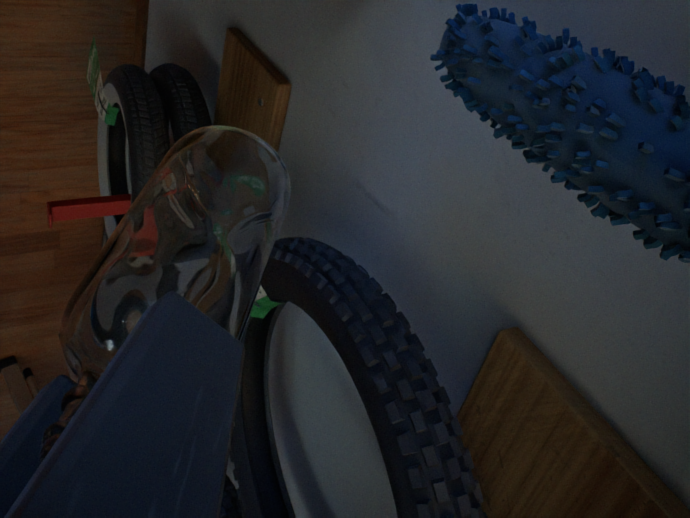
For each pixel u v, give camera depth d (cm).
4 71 128.8
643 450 33.7
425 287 50.1
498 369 40.6
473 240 44.7
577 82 28.1
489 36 33.4
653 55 31.8
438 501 37.9
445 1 45.8
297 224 70.7
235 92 80.5
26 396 161.4
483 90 34.1
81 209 80.4
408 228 51.7
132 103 80.4
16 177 142.8
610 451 33.6
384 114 53.8
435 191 48.2
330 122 62.4
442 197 47.5
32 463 12.1
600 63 28.1
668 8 31.0
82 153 146.4
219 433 10.4
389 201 53.9
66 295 167.5
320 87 63.8
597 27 34.6
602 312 35.5
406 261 52.2
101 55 135.5
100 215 82.1
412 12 49.4
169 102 84.1
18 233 151.0
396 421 40.2
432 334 49.7
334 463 66.1
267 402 70.6
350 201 59.8
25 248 154.1
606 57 28.1
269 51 74.7
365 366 43.0
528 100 30.9
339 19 59.6
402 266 52.8
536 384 37.8
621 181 26.7
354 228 59.5
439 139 47.4
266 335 72.1
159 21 120.1
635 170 26.0
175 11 109.8
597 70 28.4
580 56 29.1
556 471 36.8
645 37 32.2
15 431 12.4
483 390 42.0
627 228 33.7
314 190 66.4
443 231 47.7
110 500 8.5
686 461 31.6
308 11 65.1
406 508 39.3
